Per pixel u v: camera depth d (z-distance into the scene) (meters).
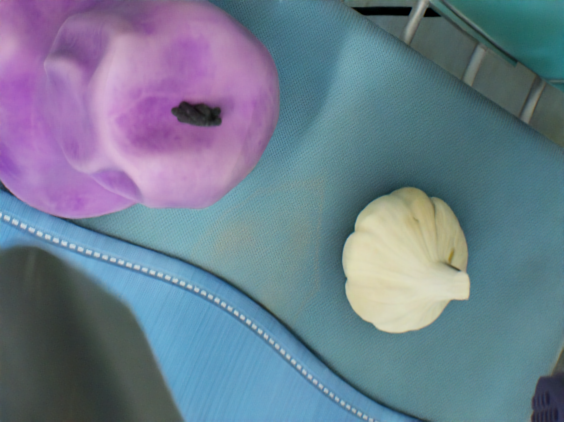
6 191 0.480
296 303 0.538
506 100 0.771
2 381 0.073
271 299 0.532
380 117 0.554
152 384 0.085
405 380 0.565
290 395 0.534
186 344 0.512
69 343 0.074
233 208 0.523
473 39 0.593
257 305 0.526
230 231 0.523
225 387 0.521
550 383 0.253
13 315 0.075
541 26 0.554
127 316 0.090
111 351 0.077
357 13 0.553
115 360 0.077
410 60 0.562
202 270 0.514
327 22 0.541
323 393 0.542
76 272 0.080
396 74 0.557
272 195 0.531
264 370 0.528
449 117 0.571
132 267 0.500
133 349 0.085
